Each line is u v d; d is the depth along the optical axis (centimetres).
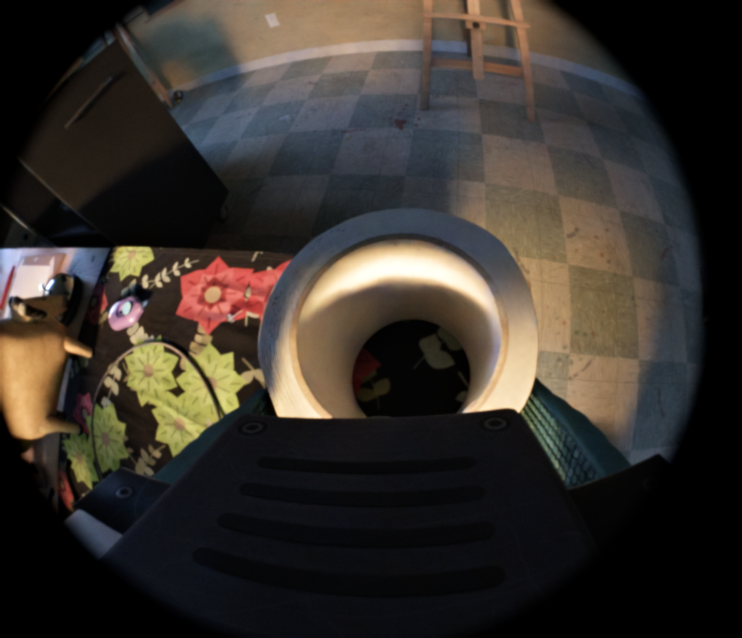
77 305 32.7
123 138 70.2
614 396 73.5
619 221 93.2
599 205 97.8
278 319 13.4
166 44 166.4
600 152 106.5
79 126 53.4
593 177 102.8
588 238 94.6
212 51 179.4
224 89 194.9
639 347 75.8
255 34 165.6
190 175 102.8
